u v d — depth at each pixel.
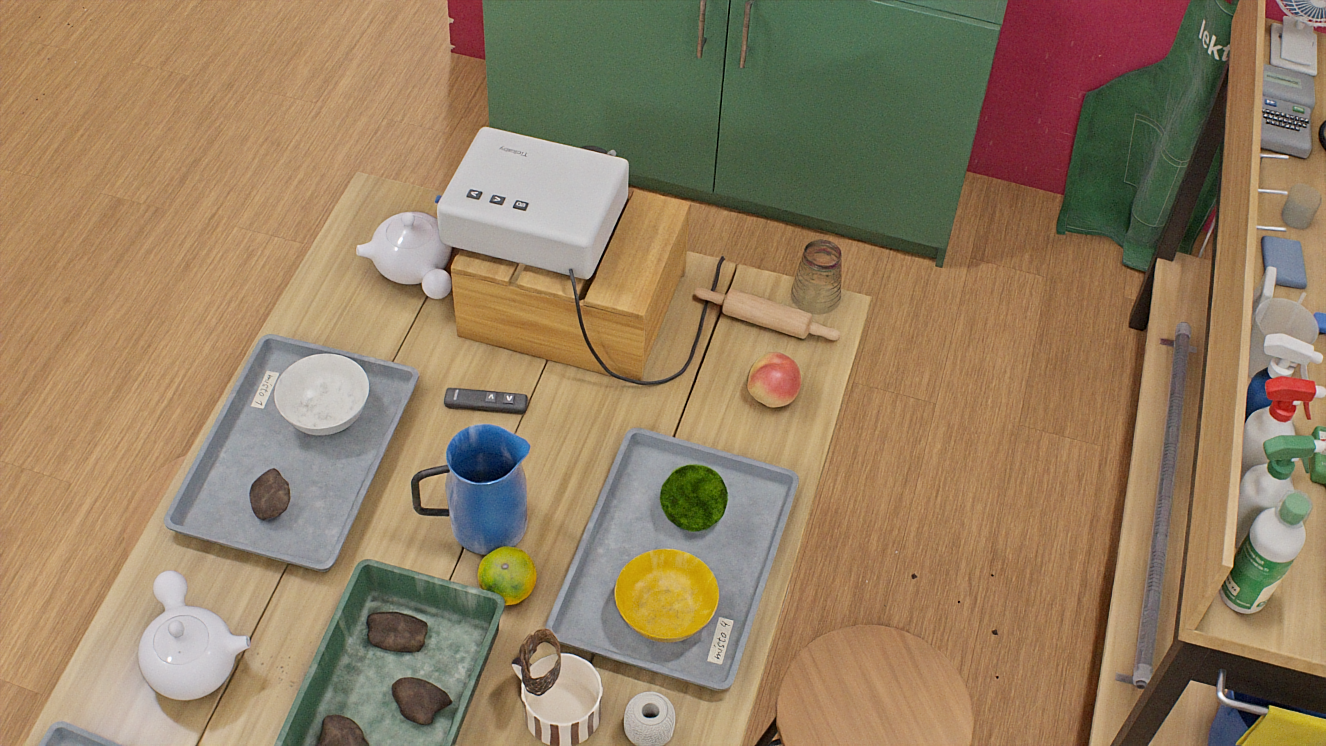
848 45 3.194
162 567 2.161
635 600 2.153
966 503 3.222
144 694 2.038
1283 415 2.067
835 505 3.204
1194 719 2.665
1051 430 3.351
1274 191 2.366
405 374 2.370
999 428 3.347
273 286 3.499
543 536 2.227
